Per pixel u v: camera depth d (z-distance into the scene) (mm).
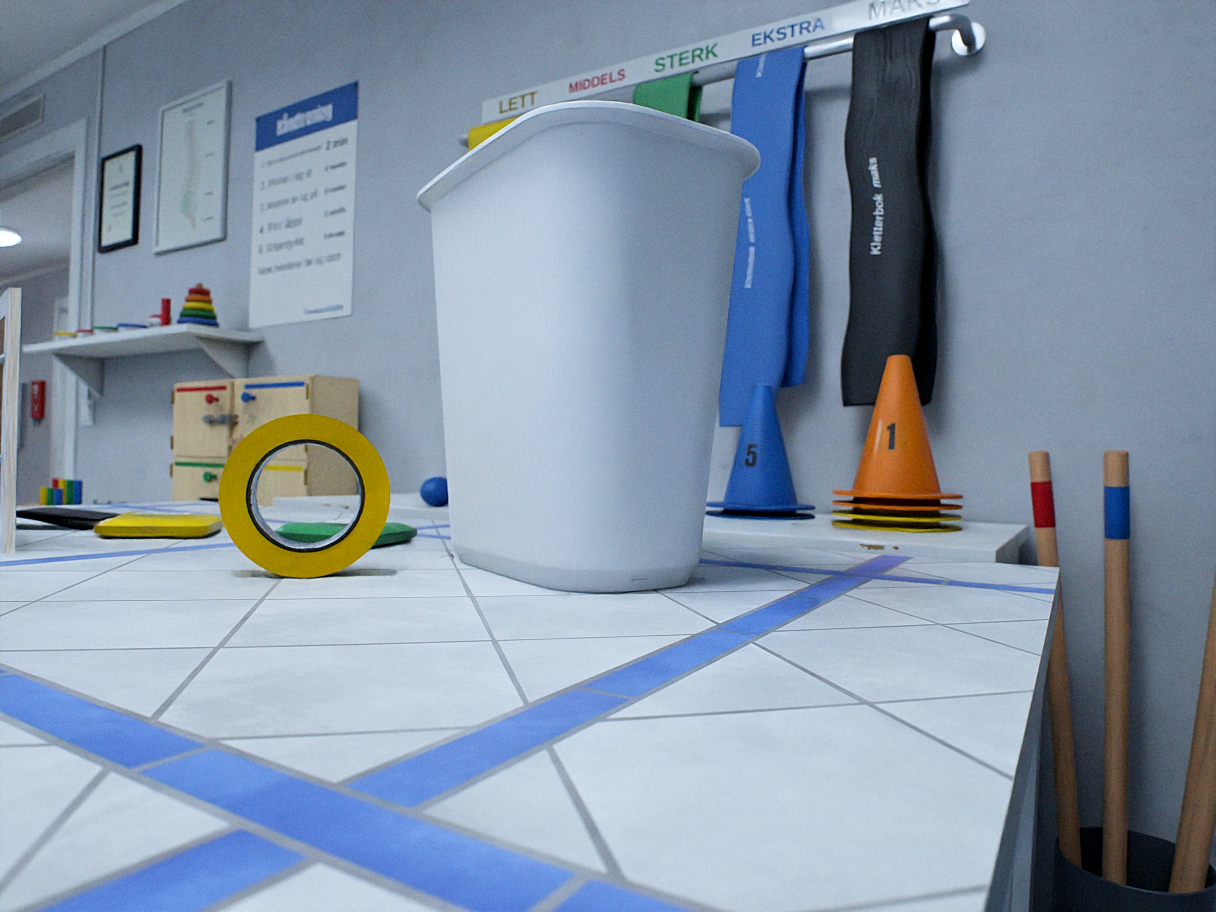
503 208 582
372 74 1983
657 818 208
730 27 1476
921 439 1073
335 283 2038
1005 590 600
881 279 1239
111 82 2676
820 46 1300
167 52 2490
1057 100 1191
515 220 568
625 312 535
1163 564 1116
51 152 2876
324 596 517
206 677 324
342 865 179
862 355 1251
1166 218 1117
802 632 441
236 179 2276
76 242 2754
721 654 387
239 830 194
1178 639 1104
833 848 192
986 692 328
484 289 614
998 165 1235
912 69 1218
